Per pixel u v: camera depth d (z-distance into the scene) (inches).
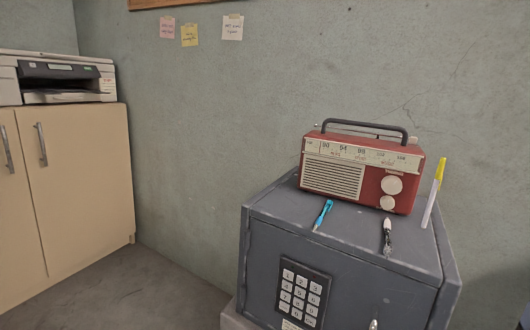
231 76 34.07
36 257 38.37
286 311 19.76
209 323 38.31
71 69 38.17
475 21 20.74
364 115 26.58
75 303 39.91
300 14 27.74
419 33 22.78
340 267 17.08
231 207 39.17
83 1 47.44
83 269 46.69
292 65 29.42
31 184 35.98
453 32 21.58
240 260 21.74
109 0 43.58
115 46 45.39
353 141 20.65
